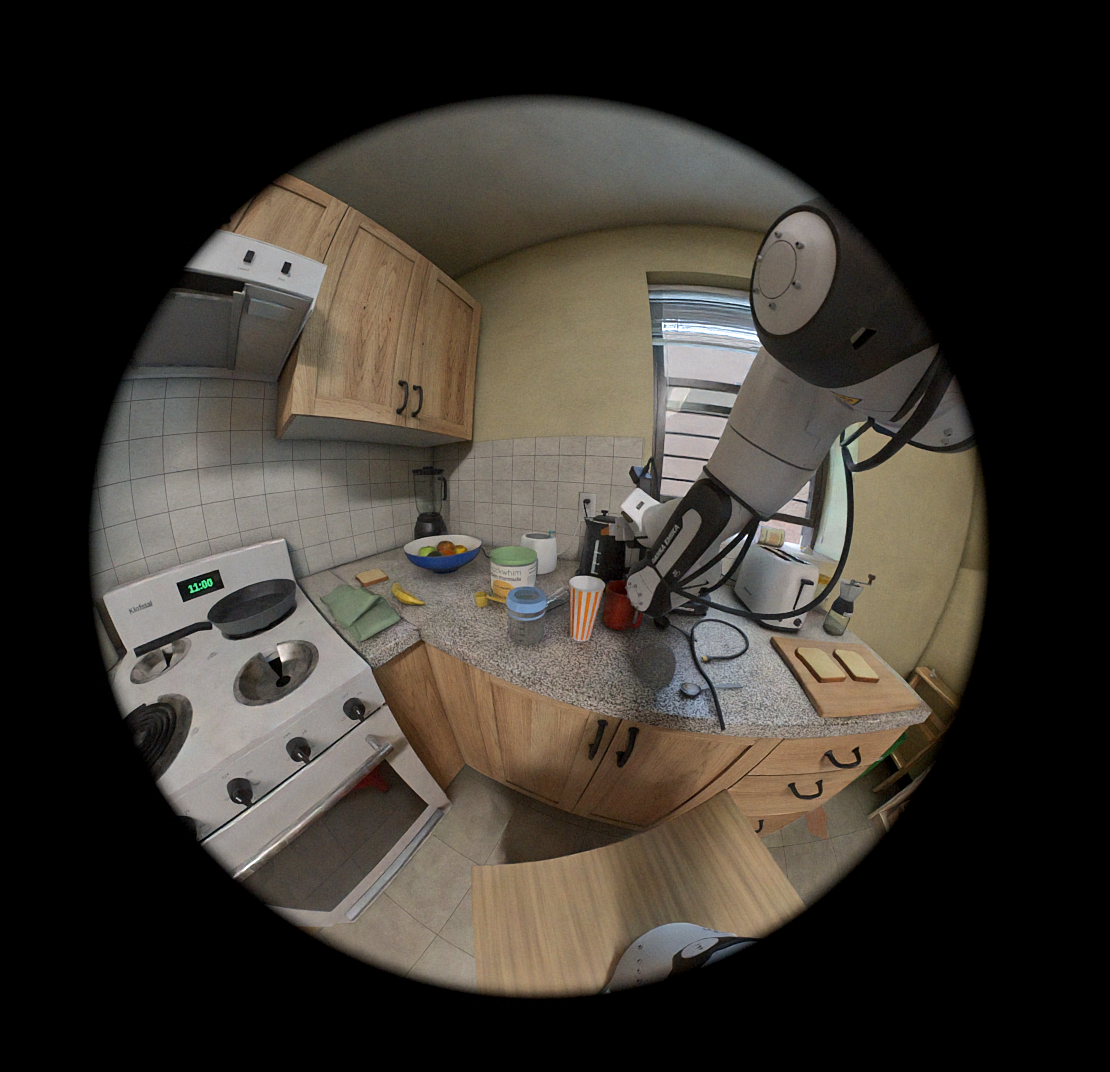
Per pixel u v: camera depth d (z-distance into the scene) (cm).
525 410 87.4
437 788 46.5
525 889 10.5
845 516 44.4
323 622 39.7
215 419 23.2
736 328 50.5
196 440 19.6
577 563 91.6
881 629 35.7
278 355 28.4
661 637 45.0
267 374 32.9
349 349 38.3
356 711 25.6
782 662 30.7
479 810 57.0
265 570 43.0
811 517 61.7
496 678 42.6
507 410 90.5
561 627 49.6
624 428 74.4
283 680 29.8
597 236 49.3
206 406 19.3
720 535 20.1
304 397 32.7
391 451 88.8
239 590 34.1
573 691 32.3
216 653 18.7
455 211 35.9
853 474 38.8
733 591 63.9
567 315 68.6
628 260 50.3
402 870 26.8
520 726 46.0
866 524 38.2
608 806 44.4
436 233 45.9
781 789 20.2
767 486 15.1
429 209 32.0
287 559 49.9
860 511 39.0
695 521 21.5
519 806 60.4
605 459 79.8
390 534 96.7
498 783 69.9
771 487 14.9
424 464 108.5
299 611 41.1
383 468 87.0
